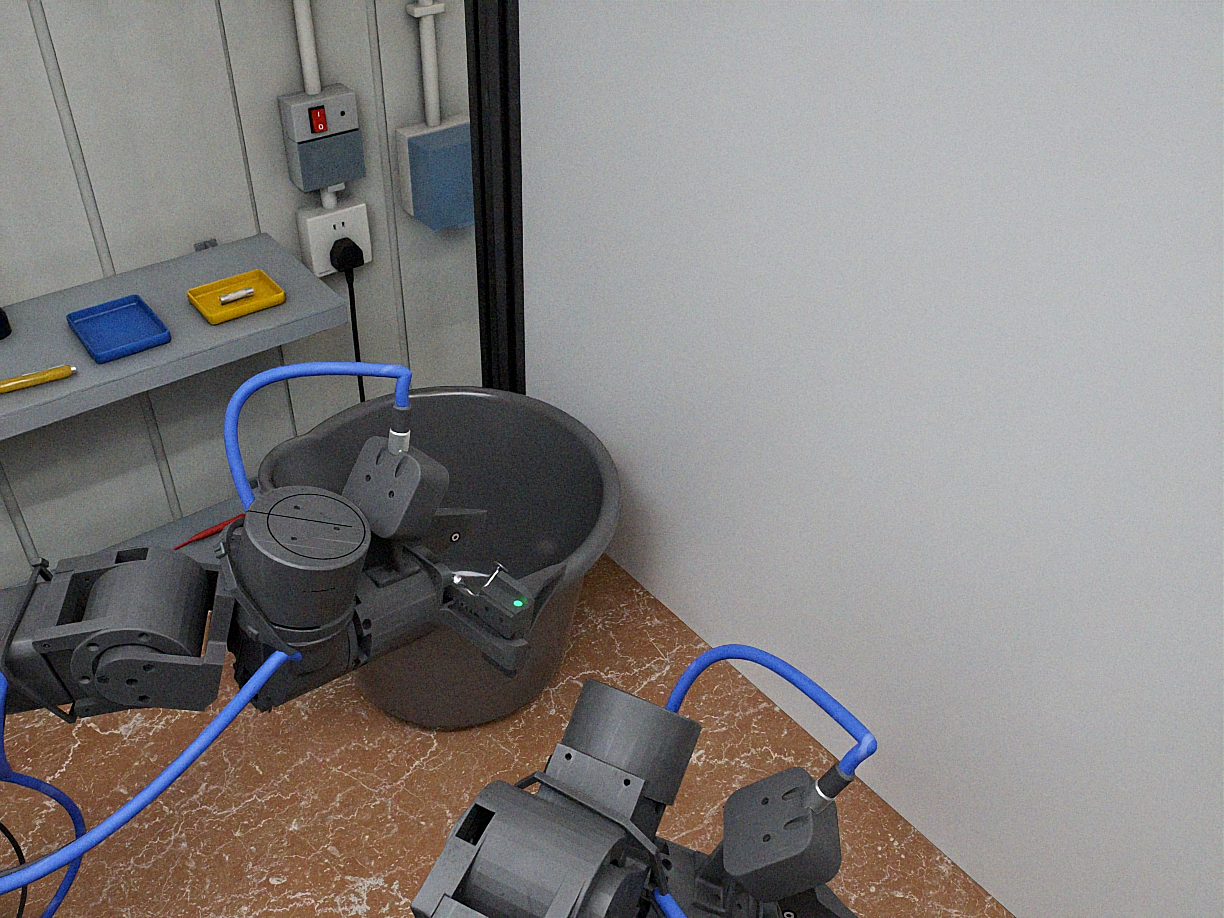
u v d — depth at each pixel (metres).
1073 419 0.748
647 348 1.119
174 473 1.501
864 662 1.028
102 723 1.131
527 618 0.624
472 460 1.238
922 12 0.723
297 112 1.304
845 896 1.003
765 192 0.902
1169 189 0.637
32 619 0.545
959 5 0.700
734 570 1.144
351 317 1.496
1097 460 0.744
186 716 1.141
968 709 0.938
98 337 1.166
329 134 1.345
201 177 1.312
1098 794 0.856
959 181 0.749
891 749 1.044
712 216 0.965
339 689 1.175
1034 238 0.720
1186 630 0.738
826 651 1.069
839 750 1.113
